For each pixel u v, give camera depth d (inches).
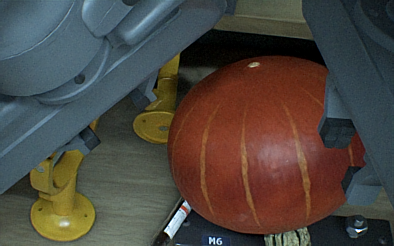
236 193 29.14
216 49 40.66
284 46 41.16
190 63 39.86
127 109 37.61
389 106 20.85
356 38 22.46
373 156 21.32
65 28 19.67
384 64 21.37
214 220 30.56
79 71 20.96
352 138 29.68
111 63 23.68
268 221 29.59
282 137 28.78
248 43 41.06
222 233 33.77
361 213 35.52
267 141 28.76
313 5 24.72
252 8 31.71
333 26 23.59
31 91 20.88
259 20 31.52
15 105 22.43
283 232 30.81
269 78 30.04
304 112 29.14
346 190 23.18
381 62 21.50
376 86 21.43
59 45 19.86
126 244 33.22
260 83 29.88
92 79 22.53
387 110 20.91
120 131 36.77
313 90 29.75
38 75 20.32
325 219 34.80
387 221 35.11
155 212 34.33
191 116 30.28
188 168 29.98
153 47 24.10
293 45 41.12
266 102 29.31
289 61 31.08
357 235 33.93
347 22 22.93
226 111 29.61
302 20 31.62
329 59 23.65
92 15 20.10
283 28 31.74
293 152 28.74
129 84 24.64
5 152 23.54
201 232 33.68
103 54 22.69
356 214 33.99
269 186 28.83
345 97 22.75
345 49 22.92
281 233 32.12
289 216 29.46
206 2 23.81
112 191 34.73
